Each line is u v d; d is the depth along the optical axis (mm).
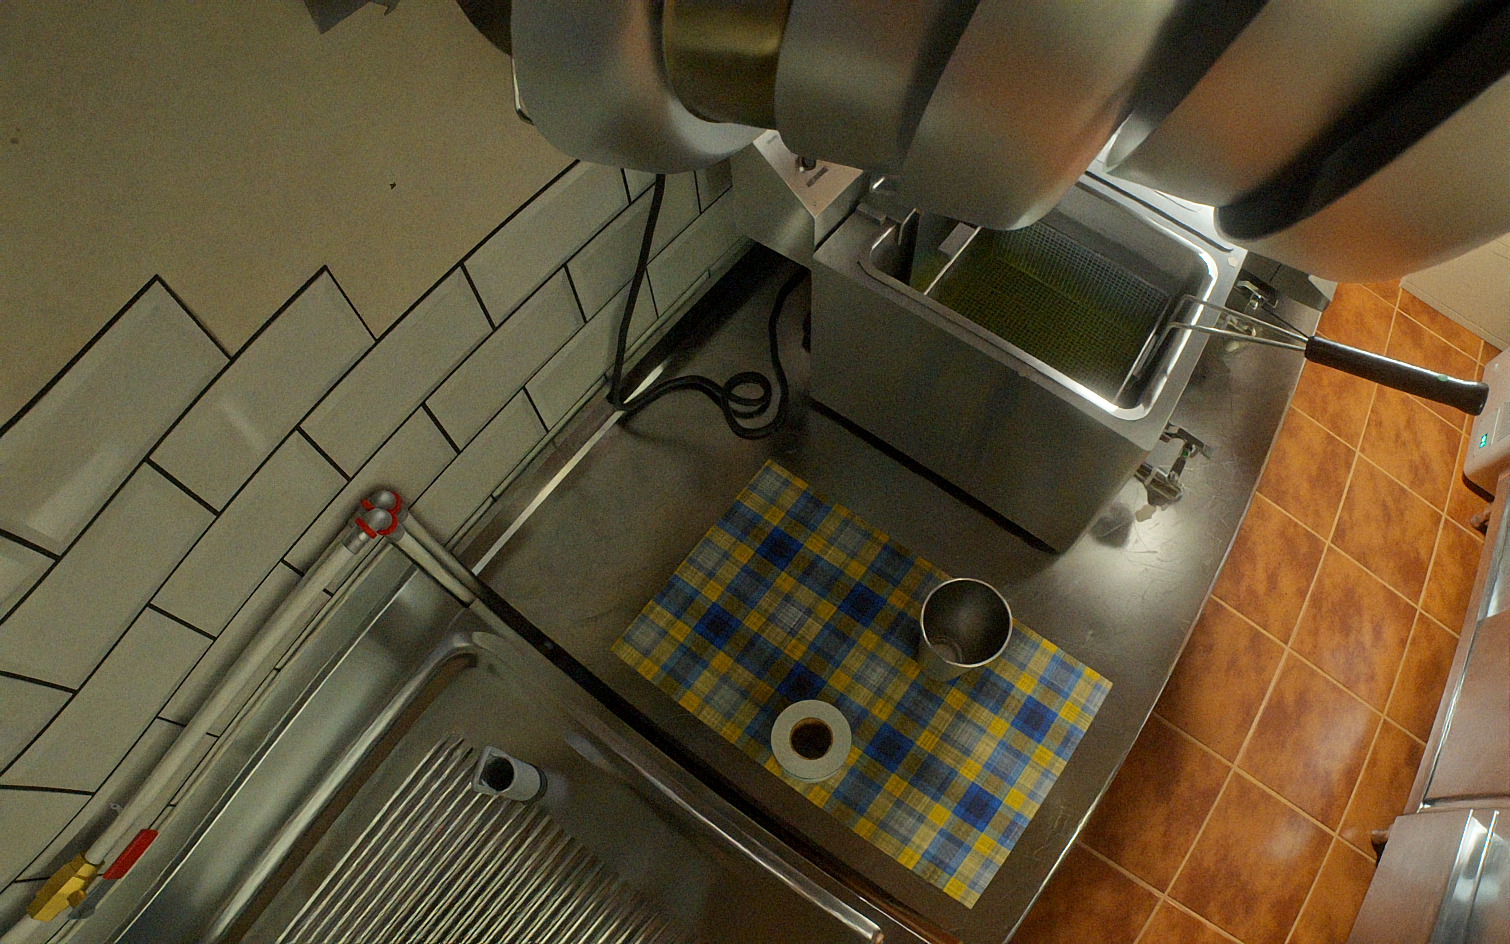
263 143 451
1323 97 171
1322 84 168
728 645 897
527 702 852
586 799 808
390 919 749
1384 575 1744
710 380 1026
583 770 821
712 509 970
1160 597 898
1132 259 844
